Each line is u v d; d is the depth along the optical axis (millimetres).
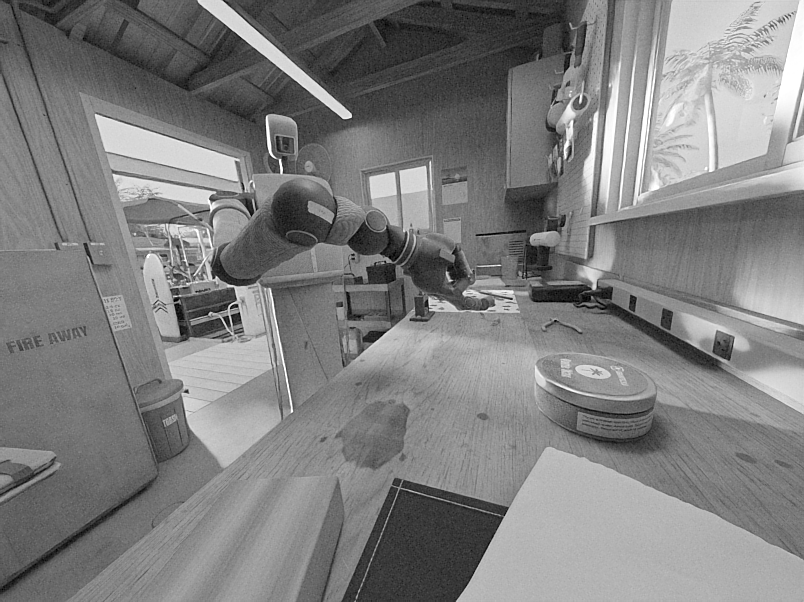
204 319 3931
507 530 169
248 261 490
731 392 325
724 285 399
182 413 1549
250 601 130
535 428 288
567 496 181
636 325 575
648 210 528
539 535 161
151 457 1279
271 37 1391
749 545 145
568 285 820
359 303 2692
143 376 1584
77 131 1336
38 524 968
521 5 1493
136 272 1552
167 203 3888
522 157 1426
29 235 1200
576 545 153
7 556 906
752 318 335
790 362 255
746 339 299
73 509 1047
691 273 467
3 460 612
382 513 204
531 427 290
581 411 266
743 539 148
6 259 902
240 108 2179
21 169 1180
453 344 544
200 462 1450
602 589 133
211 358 2992
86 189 1364
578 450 254
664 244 542
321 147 2443
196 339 3677
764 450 240
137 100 1556
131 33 1459
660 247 555
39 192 1226
